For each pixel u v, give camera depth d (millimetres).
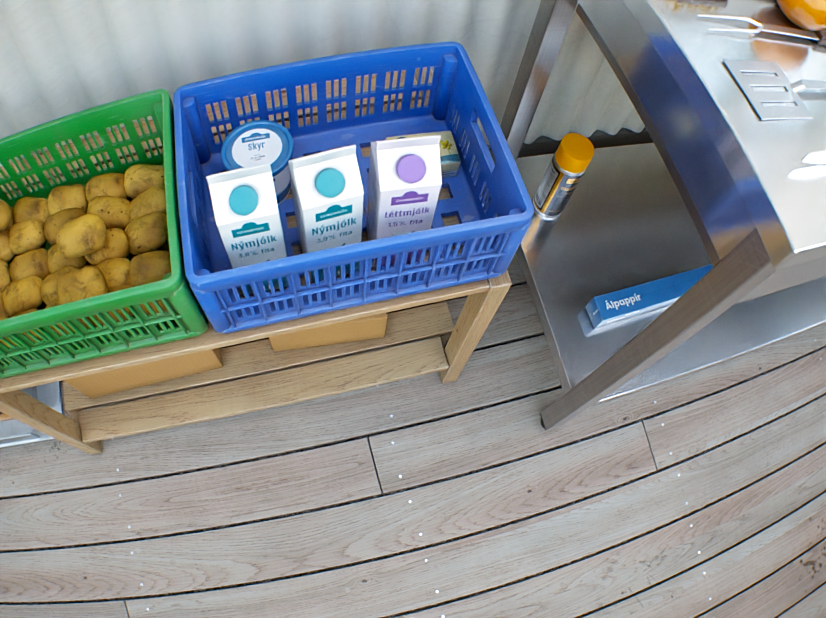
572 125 1358
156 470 1186
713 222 621
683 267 1230
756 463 1300
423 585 1151
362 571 1152
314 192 645
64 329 724
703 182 622
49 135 724
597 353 1138
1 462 1137
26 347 663
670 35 577
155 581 1094
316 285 742
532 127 1304
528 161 1291
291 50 932
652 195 1293
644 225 1259
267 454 1226
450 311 1382
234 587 1113
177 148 705
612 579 1177
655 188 1302
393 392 1301
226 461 1211
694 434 1318
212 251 828
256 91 791
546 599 1154
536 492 1243
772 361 1408
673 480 1272
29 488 1127
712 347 1165
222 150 778
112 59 819
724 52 576
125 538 1120
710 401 1353
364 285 762
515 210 730
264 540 1157
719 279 620
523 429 1293
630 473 1273
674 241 1252
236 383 1157
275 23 849
